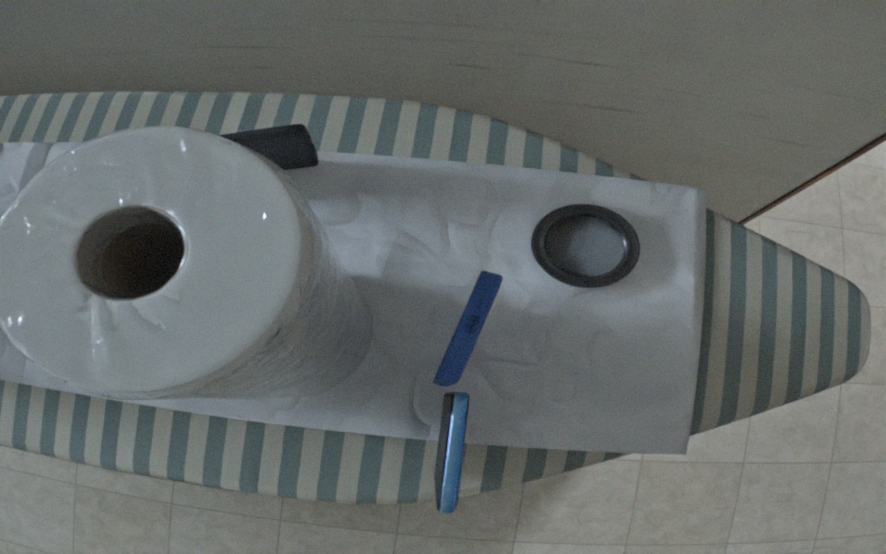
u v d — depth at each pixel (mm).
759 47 520
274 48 624
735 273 508
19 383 480
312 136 529
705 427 483
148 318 212
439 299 497
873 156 1494
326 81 700
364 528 1283
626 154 837
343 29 580
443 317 494
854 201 1463
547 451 476
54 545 1250
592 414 479
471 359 487
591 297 499
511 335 492
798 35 485
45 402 477
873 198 1466
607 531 1285
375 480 469
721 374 490
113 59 648
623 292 500
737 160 803
